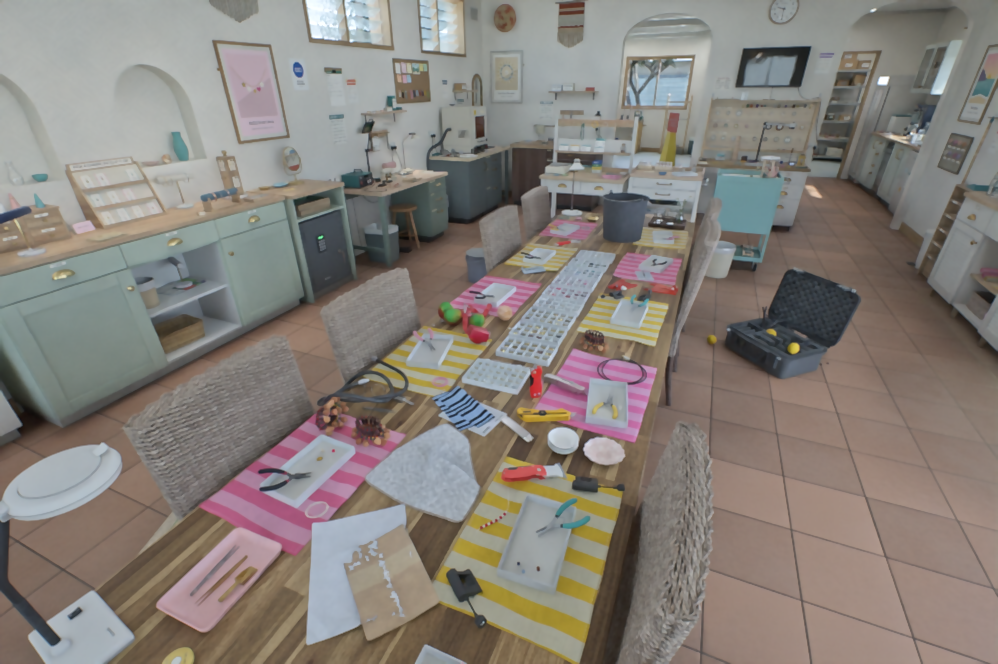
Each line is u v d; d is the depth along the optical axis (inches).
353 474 48.48
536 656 33.01
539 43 258.41
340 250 166.40
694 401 107.80
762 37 219.58
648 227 131.05
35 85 98.32
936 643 61.02
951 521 77.88
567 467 49.26
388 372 65.77
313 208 153.78
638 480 47.57
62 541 75.81
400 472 48.56
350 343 64.61
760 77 224.45
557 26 251.31
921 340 132.28
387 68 199.11
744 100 229.44
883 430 98.31
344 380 65.43
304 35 157.64
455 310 77.20
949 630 62.45
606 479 47.73
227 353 128.90
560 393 60.94
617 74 249.95
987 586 67.92
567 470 48.88
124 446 95.79
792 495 83.05
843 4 203.94
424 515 43.91
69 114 104.33
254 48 141.42
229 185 135.59
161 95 125.69
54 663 32.00
